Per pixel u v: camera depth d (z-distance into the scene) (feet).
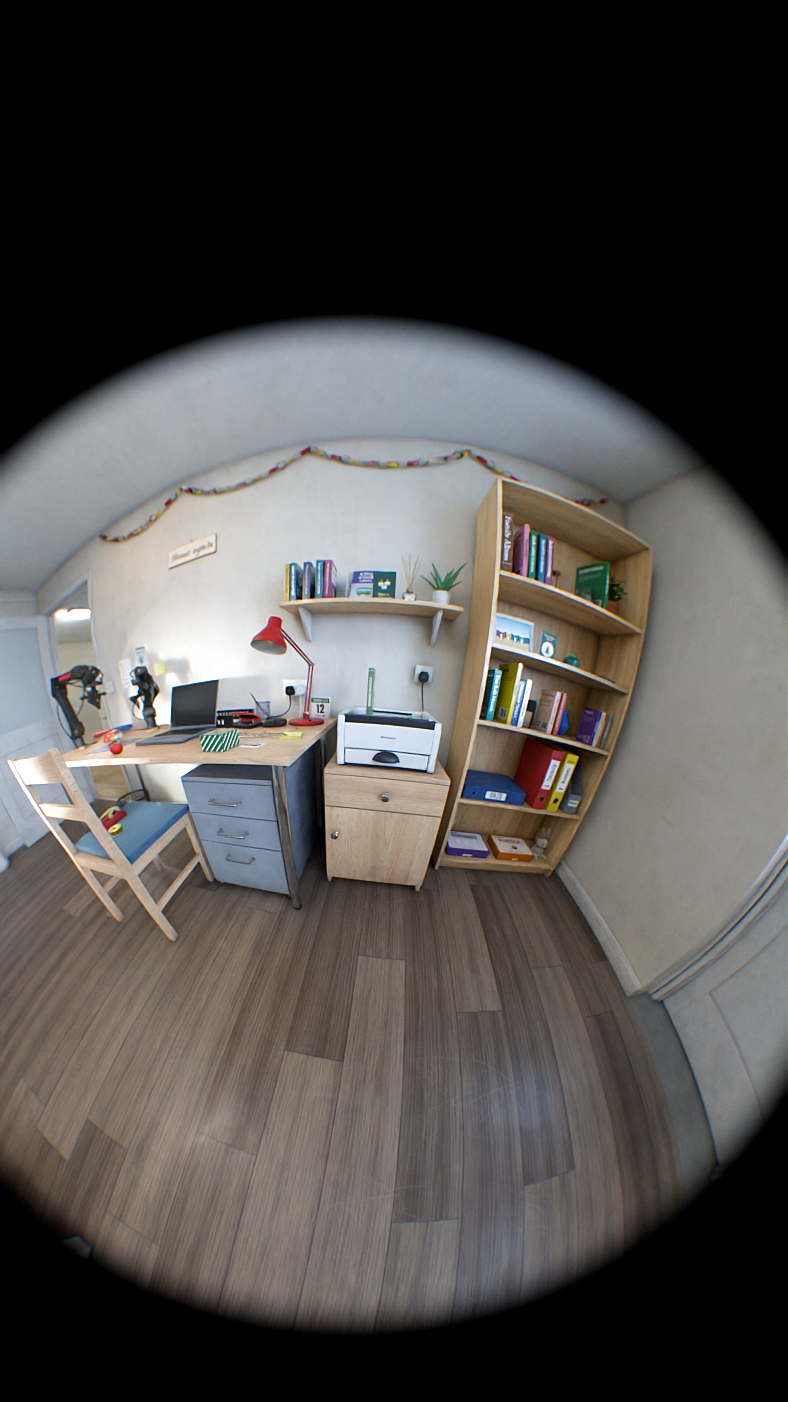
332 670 3.704
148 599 2.966
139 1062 1.444
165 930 2.693
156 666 3.796
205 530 2.262
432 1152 1.068
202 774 2.776
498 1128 1.146
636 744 2.388
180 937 2.908
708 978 1.016
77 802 1.463
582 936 2.945
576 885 3.629
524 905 3.627
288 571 2.452
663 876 1.864
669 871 1.777
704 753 1.250
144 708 3.430
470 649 2.950
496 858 4.248
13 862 3.304
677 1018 1.231
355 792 3.061
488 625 2.263
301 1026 2.167
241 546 2.510
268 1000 2.381
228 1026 2.050
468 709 3.155
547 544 1.451
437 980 2.656
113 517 1.589
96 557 2.151
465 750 3.274
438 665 3.424
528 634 2.392
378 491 1.868
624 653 2.015
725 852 0.992
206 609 3.172
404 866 3.620
